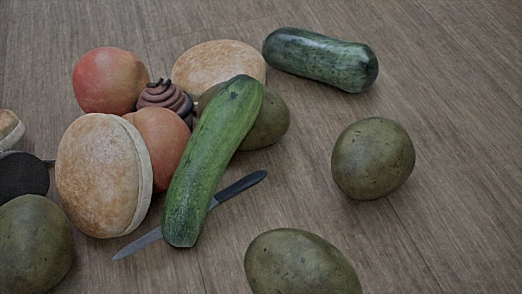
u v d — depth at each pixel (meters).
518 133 0.639
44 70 0.806
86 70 0.662
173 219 0.546
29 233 0.507
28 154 0.591
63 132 0.707
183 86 0.703
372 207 0.582
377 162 0.534
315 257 0.458
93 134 0.539
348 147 0.543
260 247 0.475
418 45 0.773
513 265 0.520
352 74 0.675
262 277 0.464
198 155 0.559
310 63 0.701
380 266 0.532
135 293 0.533
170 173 0.583
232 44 0.738
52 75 0.796
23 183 0.585
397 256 0.538
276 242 0.471
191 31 0.846
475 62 0.736
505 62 0.731
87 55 0.674
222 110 0.566
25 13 0.926
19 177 0.584
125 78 0.663
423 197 0.585
